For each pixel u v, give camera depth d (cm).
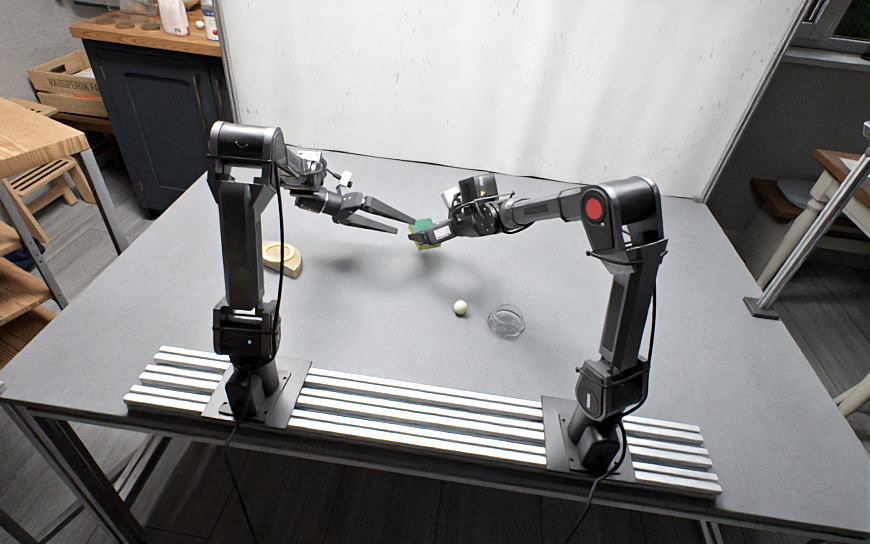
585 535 137.8
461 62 135.5
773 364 99.1
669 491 74.7
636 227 63.1
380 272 111.1
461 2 126.2
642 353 98.3
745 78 129.3
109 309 95.0
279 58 141.0
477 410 81.8
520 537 135.8
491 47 131.9
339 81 143.0
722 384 93.7
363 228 112.5
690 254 128.0
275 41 138.2
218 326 68.6
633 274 58.7
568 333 101.0
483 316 102.7
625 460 75.2
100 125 232.2
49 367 83.4
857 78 204.3
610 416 70.2
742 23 121.1
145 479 121.1
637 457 77.5
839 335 214.6
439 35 131.9
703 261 126.0
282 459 147.5
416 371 89.7
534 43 129.8
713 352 100.3
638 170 149.0
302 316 98.1
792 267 103.0
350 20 131.9
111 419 78.5
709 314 109.7
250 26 135.7
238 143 62.5
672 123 138.8
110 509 108.8
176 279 103.4
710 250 130.4
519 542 134.7
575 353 96.7
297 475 144.0
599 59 130.6
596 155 147.9
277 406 77.3
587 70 132.9
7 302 154.1
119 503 111.8
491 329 99.9
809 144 223.8
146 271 104.5
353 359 90.6
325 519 135.0
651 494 75.0
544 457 75.6
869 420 178.9
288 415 76.2
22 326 170.8
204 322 94.6
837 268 256.4
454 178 149.6
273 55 140.8
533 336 99.4
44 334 88.9
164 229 116.6
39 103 228.4
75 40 242.7
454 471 76.2
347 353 91.6
